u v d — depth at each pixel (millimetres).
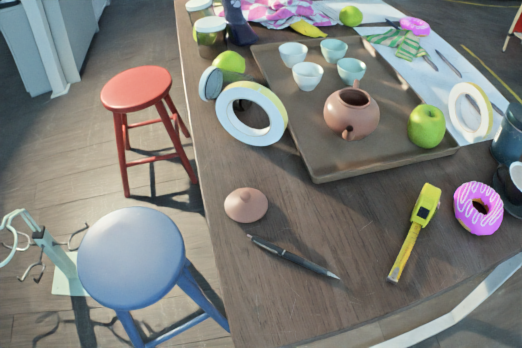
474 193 509
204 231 1392
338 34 919
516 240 474
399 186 561
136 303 735
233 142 637
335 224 518
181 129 1684
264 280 464
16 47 1808
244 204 524
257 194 542
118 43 2540
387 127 651
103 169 1628
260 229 517
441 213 522
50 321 1108
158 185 1552
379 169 577
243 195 515
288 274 468
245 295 450
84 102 2017
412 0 3189
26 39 1799
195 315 1163
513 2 3721
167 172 1601
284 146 627
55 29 1838
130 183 1564
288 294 449
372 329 1104
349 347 1068
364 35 918
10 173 1640
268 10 934
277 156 611
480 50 2492
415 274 457
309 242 500
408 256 468
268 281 463
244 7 966
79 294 1191
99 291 750
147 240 847
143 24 2753
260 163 602
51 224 1415
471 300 952
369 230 509
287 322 424
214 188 569
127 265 801
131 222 882
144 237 853
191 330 1126
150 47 2430
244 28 850
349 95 643
